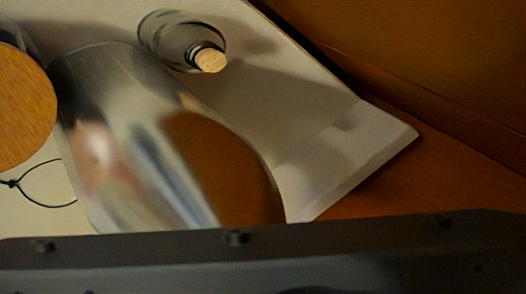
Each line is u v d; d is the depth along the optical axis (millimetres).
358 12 316
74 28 398
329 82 491
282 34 455
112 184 236
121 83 306
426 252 110
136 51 381
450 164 444
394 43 326
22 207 453
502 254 120
